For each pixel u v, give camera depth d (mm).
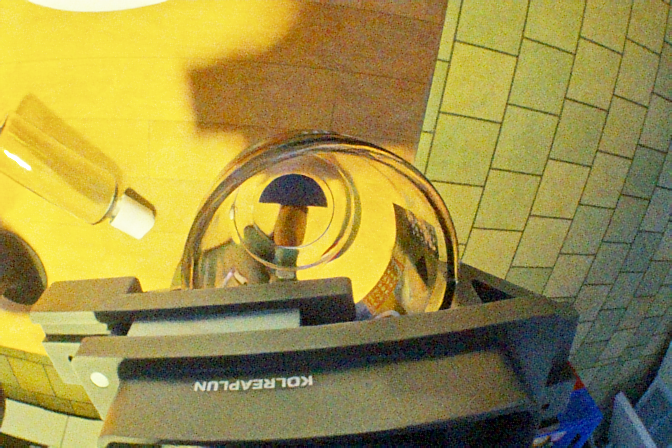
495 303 88
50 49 227
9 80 228
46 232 288
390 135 296
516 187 1358
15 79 229
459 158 1279
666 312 1906
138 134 268
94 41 232
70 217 286
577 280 1618
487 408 68
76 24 223
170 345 84
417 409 70
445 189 1322
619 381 2137
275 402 74
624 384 2177
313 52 262
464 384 74
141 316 96
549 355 88
